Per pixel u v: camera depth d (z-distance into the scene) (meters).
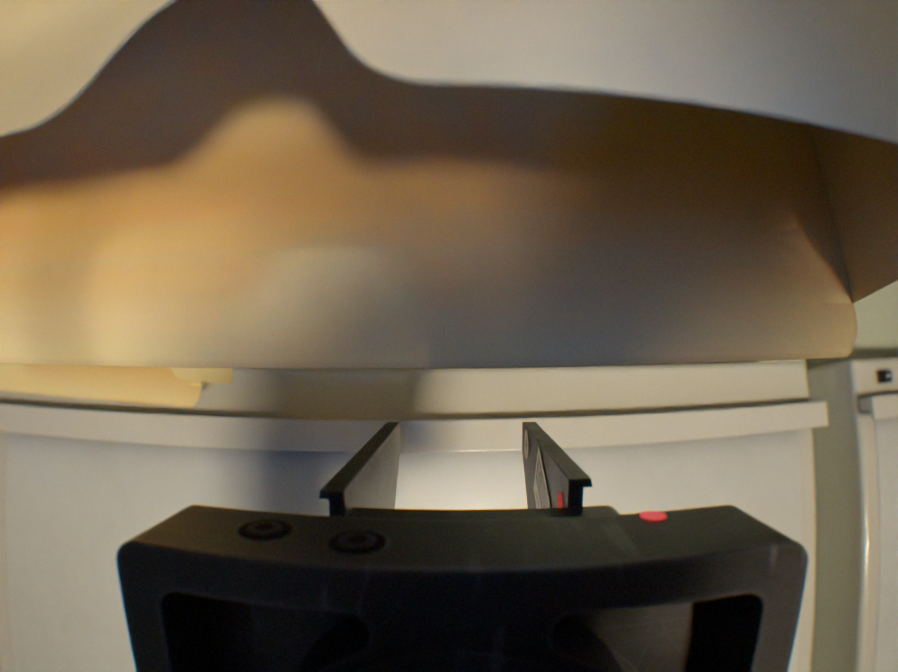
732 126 0.101
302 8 0.106
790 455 0.325
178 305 0.089
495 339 0.089
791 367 0.342
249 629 0.070
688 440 0.321
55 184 0.095
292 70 0.102
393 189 0.095
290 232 0.093
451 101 0.100
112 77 0.102
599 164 0.097
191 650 0.062
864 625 0.301
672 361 0.088
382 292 0.090
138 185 0.095
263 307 0.089
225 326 0.088
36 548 0.264
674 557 0.055
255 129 0.098
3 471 0.274
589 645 0.062
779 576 0.055
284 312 0.089
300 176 0.095
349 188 0.095
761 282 0.092
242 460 0.294
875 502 0.324
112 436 0.275
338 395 0.310
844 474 0.351
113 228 0.092
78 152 0.097
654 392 0.328
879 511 0.322
